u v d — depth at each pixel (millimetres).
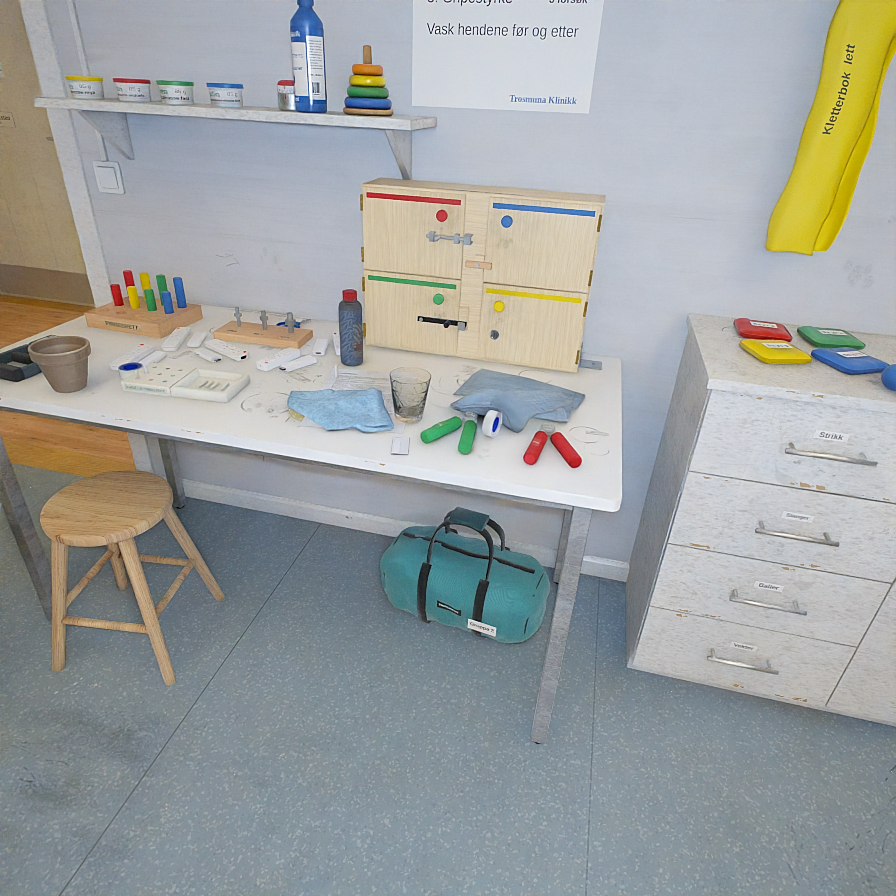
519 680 1643
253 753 1432
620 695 1615
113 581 1898
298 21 1277
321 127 1555
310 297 1792
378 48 1439
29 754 1407
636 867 1255
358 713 1536
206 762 1409
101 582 1893
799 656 1458
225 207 1721
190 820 1297
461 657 1701
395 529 2127
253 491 2220
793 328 1467
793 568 1348
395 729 1502
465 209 1405
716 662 1528
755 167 1371
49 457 2486
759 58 1277
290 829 1290
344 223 1660
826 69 1193
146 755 1417
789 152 1342
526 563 1705
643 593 1595
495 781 1399
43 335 1600
